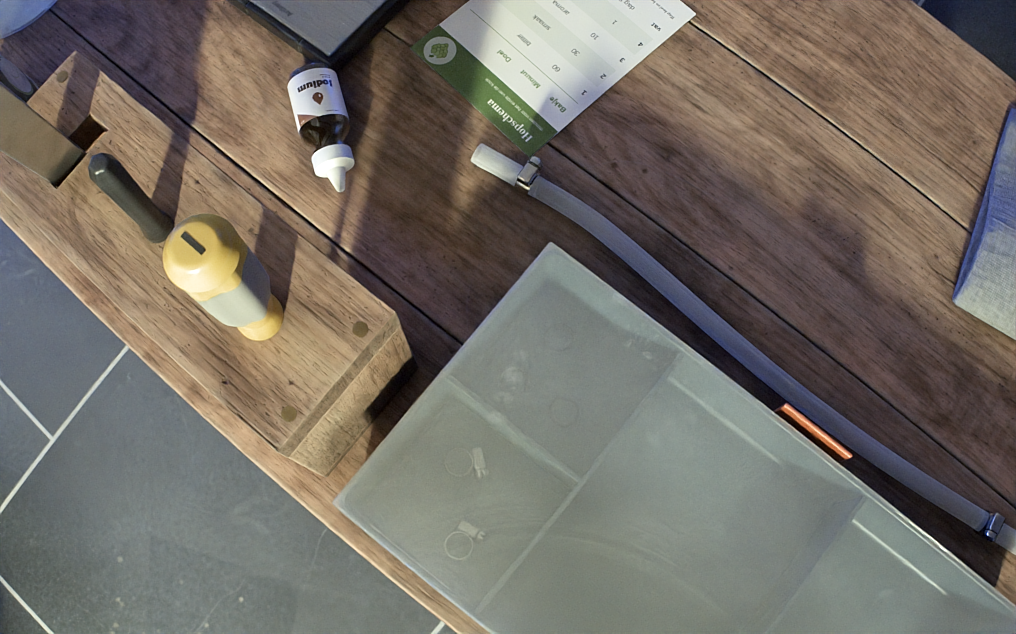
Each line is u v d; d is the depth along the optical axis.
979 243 0.549
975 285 0.544
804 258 0.561
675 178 0.572
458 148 0.574
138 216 0.404
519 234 0.561
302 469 0.526
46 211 0.437
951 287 0.559
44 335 1.358
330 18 0.572
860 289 0.557
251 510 1.303
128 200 0.386
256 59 0.588
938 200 0.572
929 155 0.580
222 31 0.593
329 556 1.291
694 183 0.571
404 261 0.556
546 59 0.589
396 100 0.581
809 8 0.604
